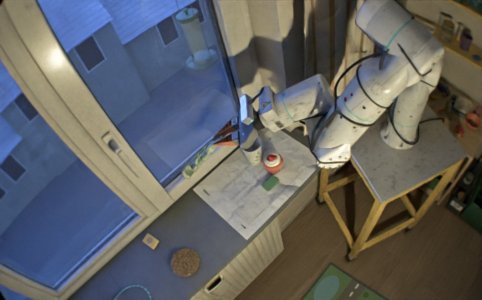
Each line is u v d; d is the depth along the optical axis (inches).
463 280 57.16
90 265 38.73
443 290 57.48
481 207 64.24
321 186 69.20
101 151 30.70
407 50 19.76
